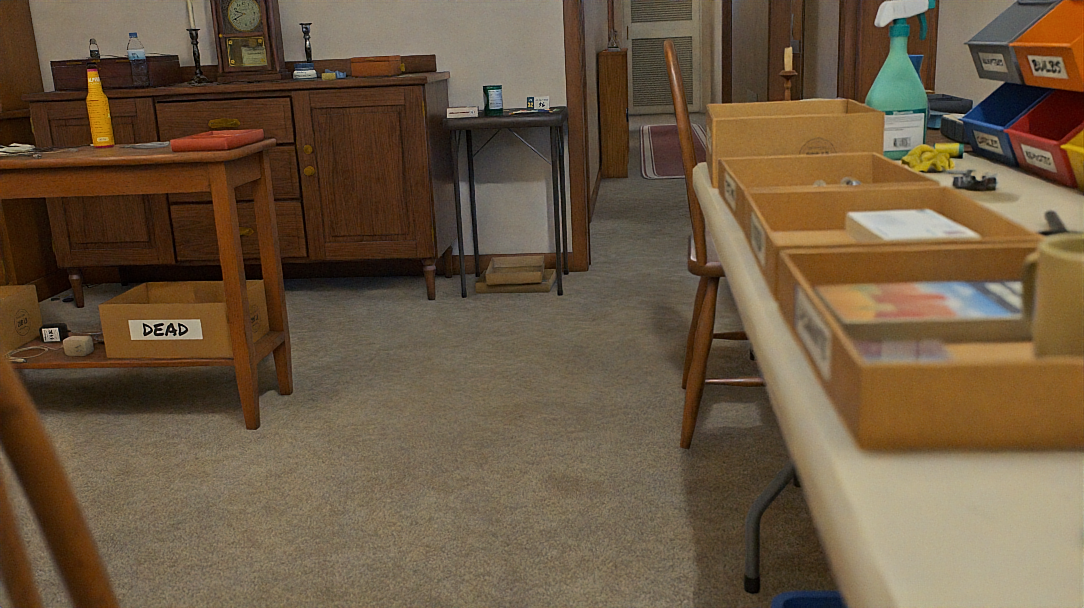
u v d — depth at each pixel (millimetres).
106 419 2796
